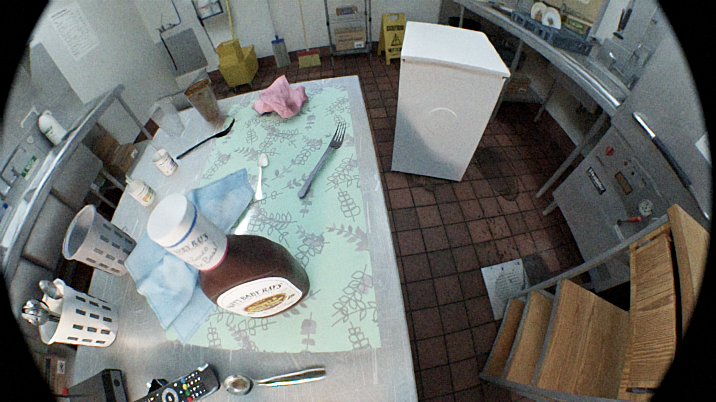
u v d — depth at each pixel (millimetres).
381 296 315
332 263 347
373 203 405
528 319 759
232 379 244
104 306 264
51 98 855
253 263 197
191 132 584
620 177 653
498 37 1955
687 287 148
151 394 185
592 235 846
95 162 1066
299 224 389
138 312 297
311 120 549
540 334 711
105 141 1385
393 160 1481
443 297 1096
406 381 244
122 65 1635
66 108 1017
